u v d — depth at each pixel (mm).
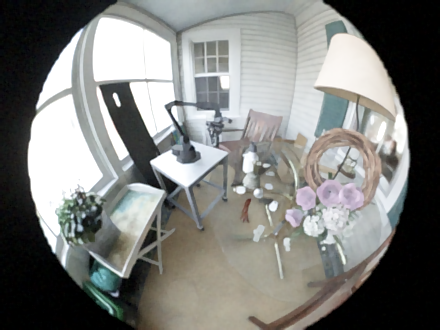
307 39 954
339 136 321
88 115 494
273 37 1282
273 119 1418
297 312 192
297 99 1693
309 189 300
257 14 1044
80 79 342
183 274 677
